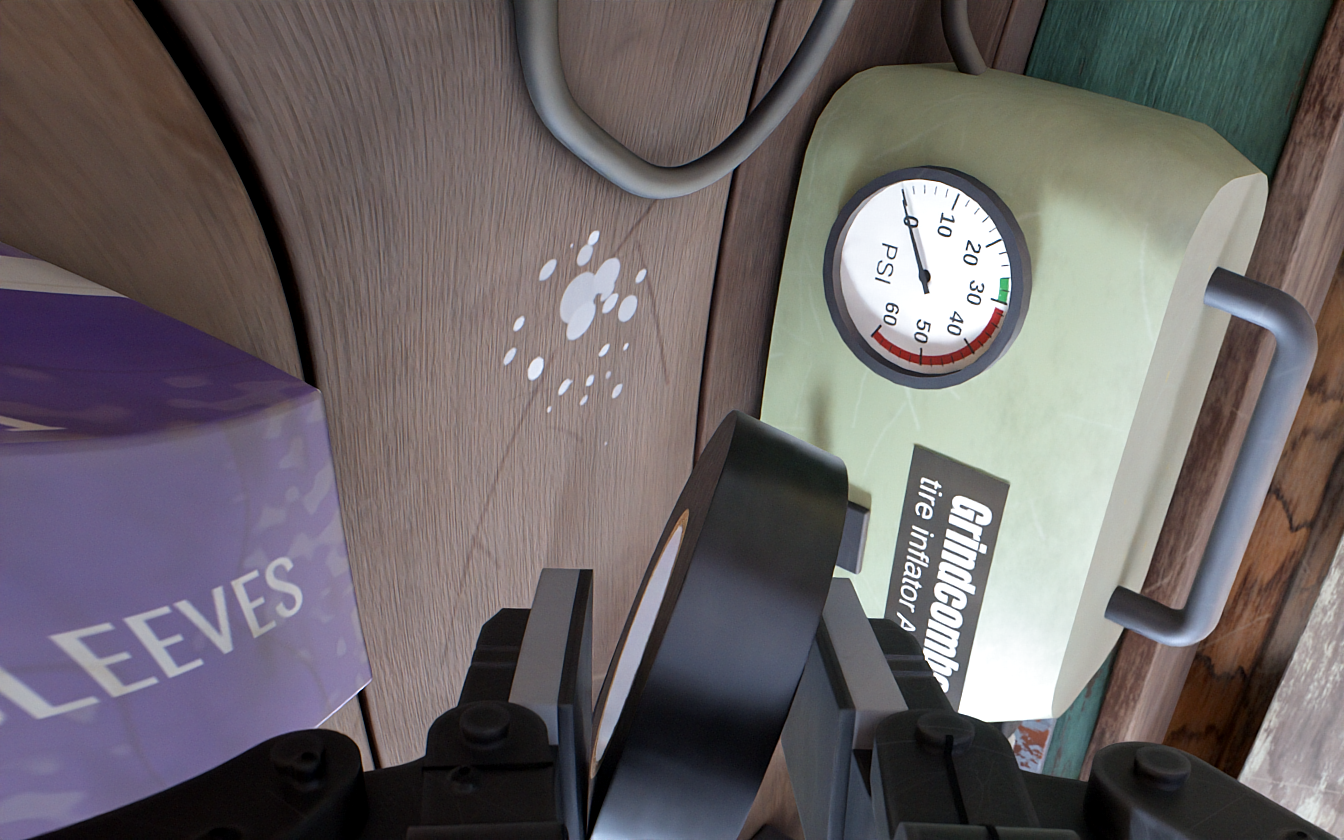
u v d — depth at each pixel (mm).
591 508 297
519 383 239
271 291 151
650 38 211
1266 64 387
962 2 311
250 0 136
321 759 62
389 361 185
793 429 359
